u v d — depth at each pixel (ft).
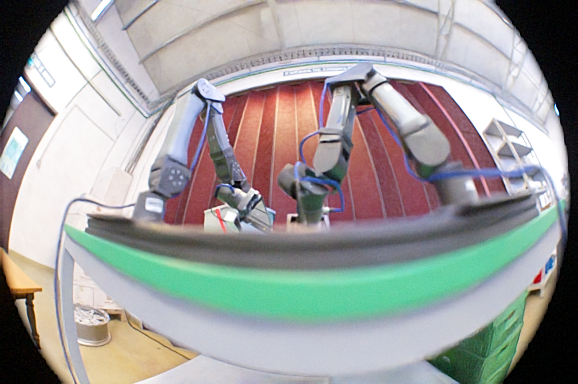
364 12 5.175
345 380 0.914
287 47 8.039
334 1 4.982
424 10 3.315
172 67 8.544
